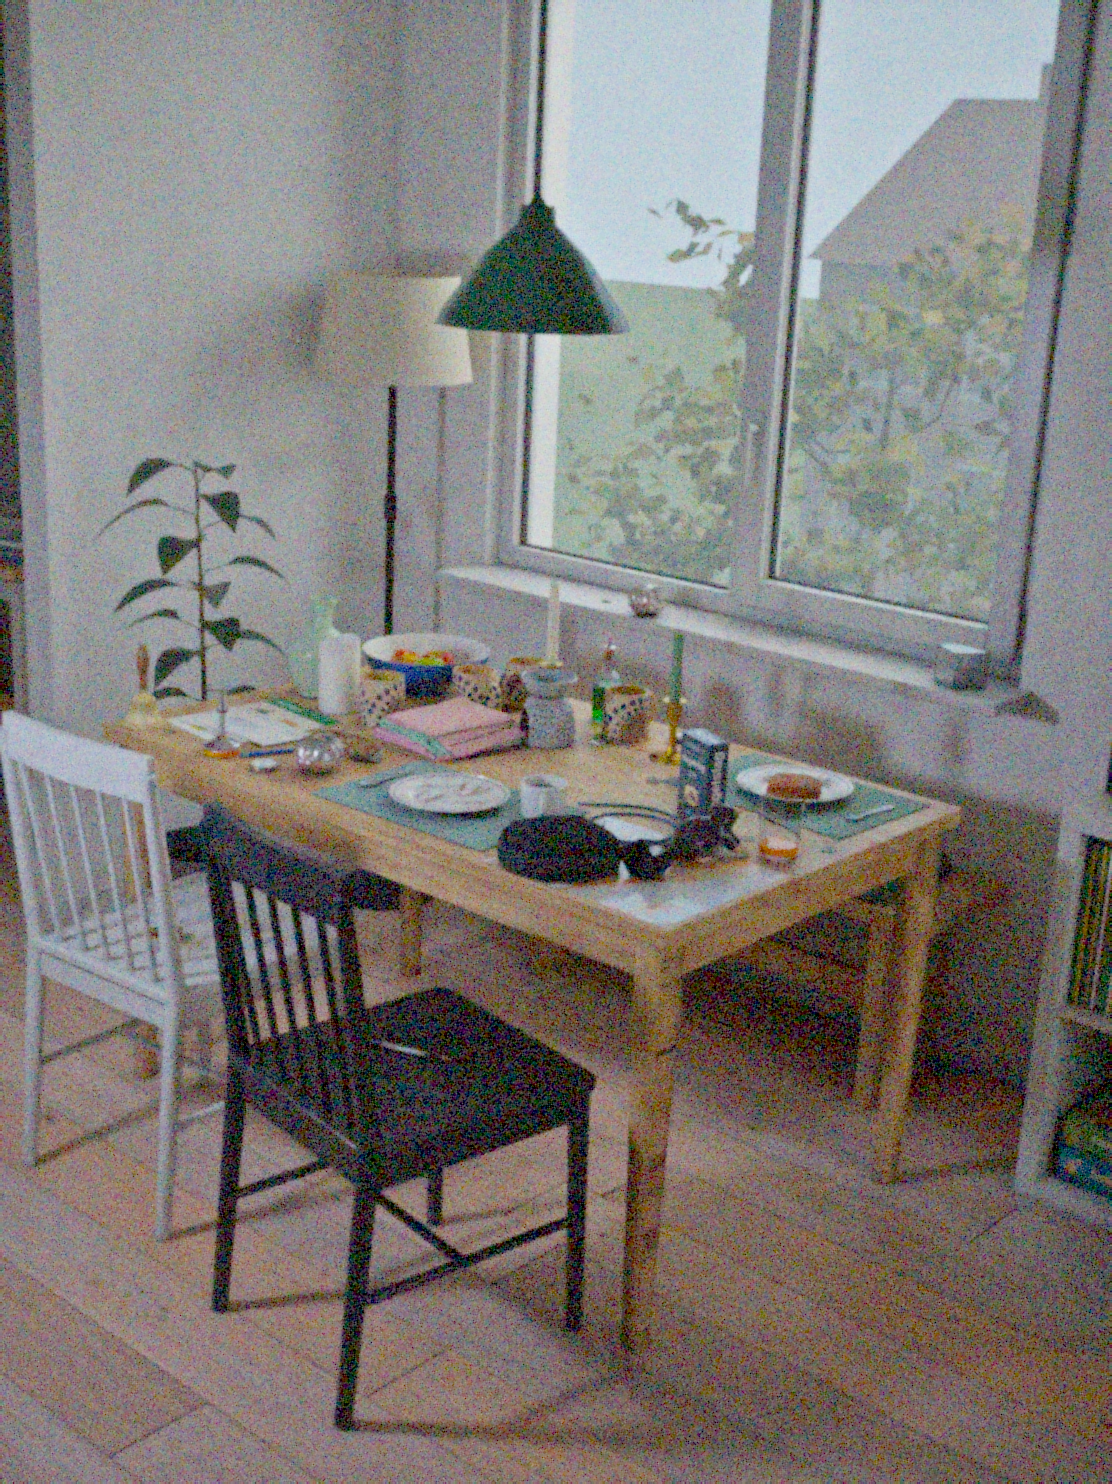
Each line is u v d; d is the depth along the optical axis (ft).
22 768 10.509
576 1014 13.810
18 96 12.877
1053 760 12.368
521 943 15.035
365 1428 9.182
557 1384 9.583
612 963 9.461
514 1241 9.604
